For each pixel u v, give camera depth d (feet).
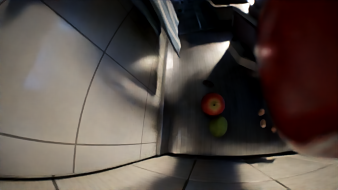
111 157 0.460
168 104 1.197
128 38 0.631
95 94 0.414
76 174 0.294
